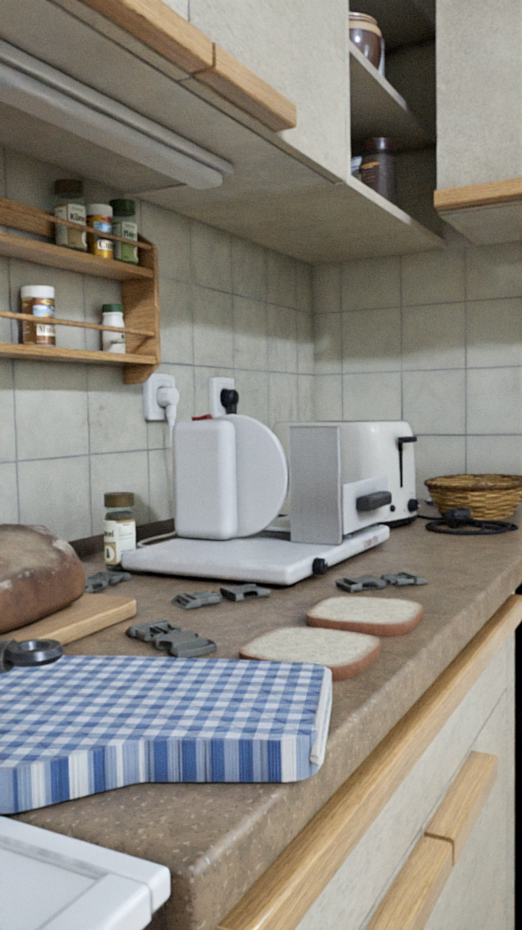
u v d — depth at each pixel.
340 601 0.815
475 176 1.413
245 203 1.352
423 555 1.126
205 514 1.102
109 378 1.245
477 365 1.757
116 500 1.046
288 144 1.063
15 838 0.387
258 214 1.427
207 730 0.455
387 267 1.839
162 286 1.369
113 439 1.256
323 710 0.481
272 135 1.027
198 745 0.442
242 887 0.397
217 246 1.529
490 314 1.736
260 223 1.495
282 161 1.129
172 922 0.369
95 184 1.209
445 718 0.705
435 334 1.796
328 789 0.494
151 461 1.347
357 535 1.129
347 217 1.463
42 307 1.045
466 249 1.751
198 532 1.111
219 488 1.090
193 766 0.443
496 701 1.055
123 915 0.329
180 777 0.443
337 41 1.204
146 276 1.222
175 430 1.118
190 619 0.800
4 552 0.730
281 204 1.362
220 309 1.542
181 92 0.880
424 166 1.765
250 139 1.035
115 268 1.152
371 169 1.527
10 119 0.949
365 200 1.347
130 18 0.725
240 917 0.398
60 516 1.150
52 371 1.132
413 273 1.811
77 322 1.082
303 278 1.880
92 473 1.212
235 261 1.592
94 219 1.147
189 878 0.363
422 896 0.654
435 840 0.738
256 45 0.976
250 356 1.653
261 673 0.557
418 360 1.819
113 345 1.197
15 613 0.694
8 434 1.059
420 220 1.777
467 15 1.401
